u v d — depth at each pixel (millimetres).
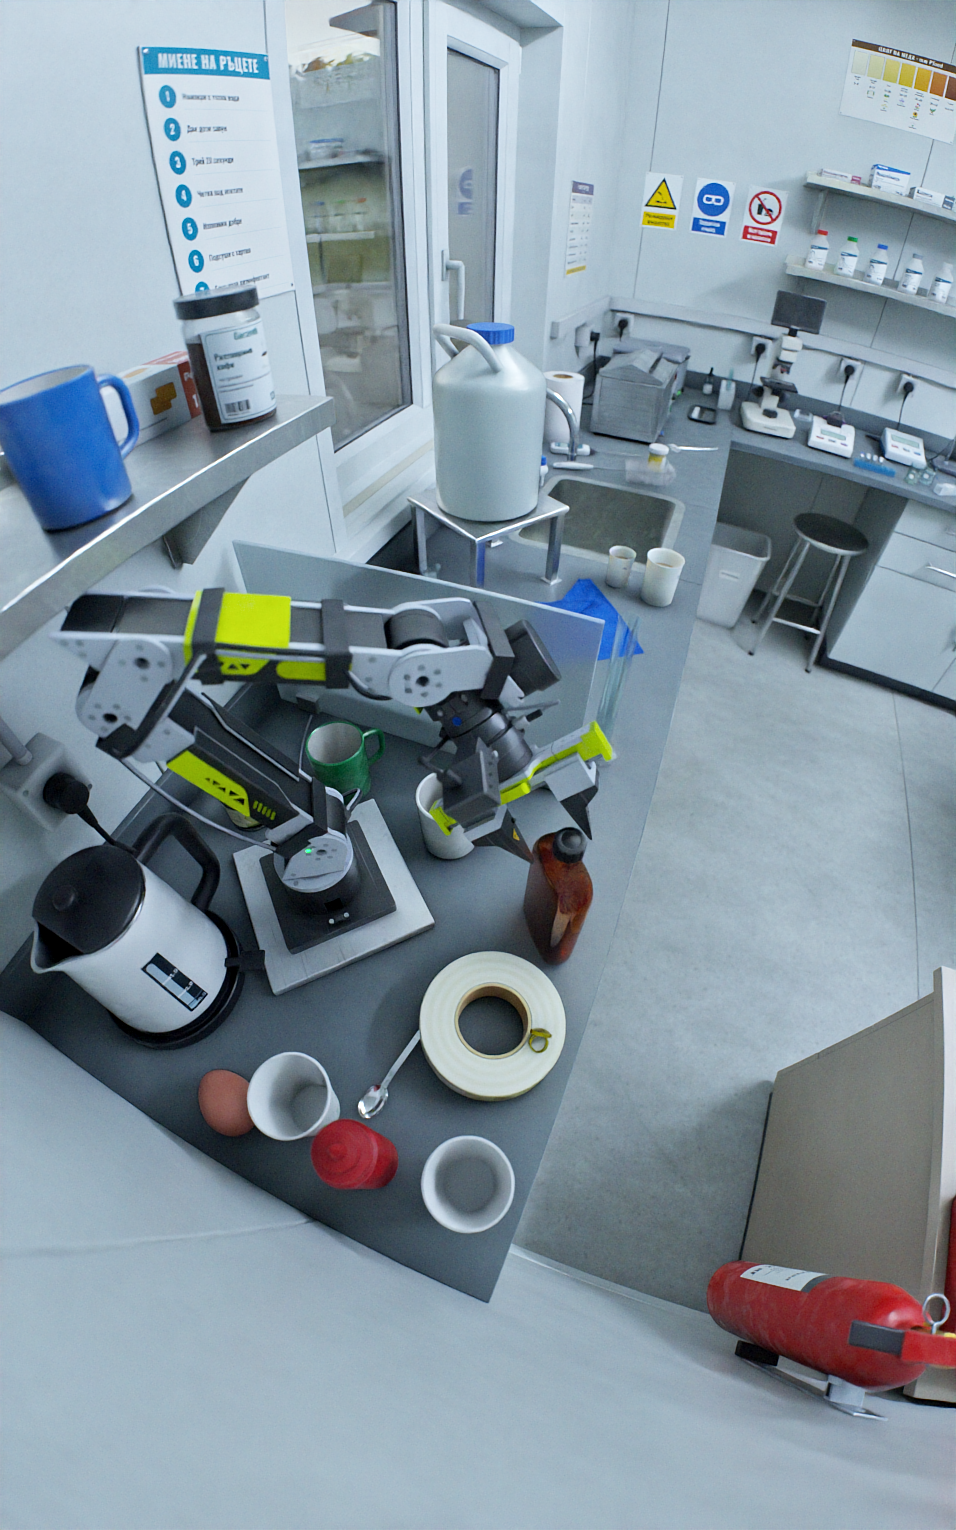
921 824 1872
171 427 481
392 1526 97
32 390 327
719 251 1790
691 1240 1136
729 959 1582
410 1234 493
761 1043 1427
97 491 349
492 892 736
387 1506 106
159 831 549
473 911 719
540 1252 1134
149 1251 213
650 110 1491
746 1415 310
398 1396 186
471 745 479
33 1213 177
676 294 1973
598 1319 590
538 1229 1166
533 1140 552
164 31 314
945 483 1739
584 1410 244
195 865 754
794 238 1649
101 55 285
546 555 1252
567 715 935
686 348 1999
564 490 1553
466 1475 138
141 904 489
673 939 1626
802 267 1593
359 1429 146
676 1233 1148
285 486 808
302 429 499
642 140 1583
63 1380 95
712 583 2422
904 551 1846
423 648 427
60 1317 122
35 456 310
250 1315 203
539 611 1112
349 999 646
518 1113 569
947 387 1777
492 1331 358
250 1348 172
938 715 2235
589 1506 136
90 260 405
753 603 2708
